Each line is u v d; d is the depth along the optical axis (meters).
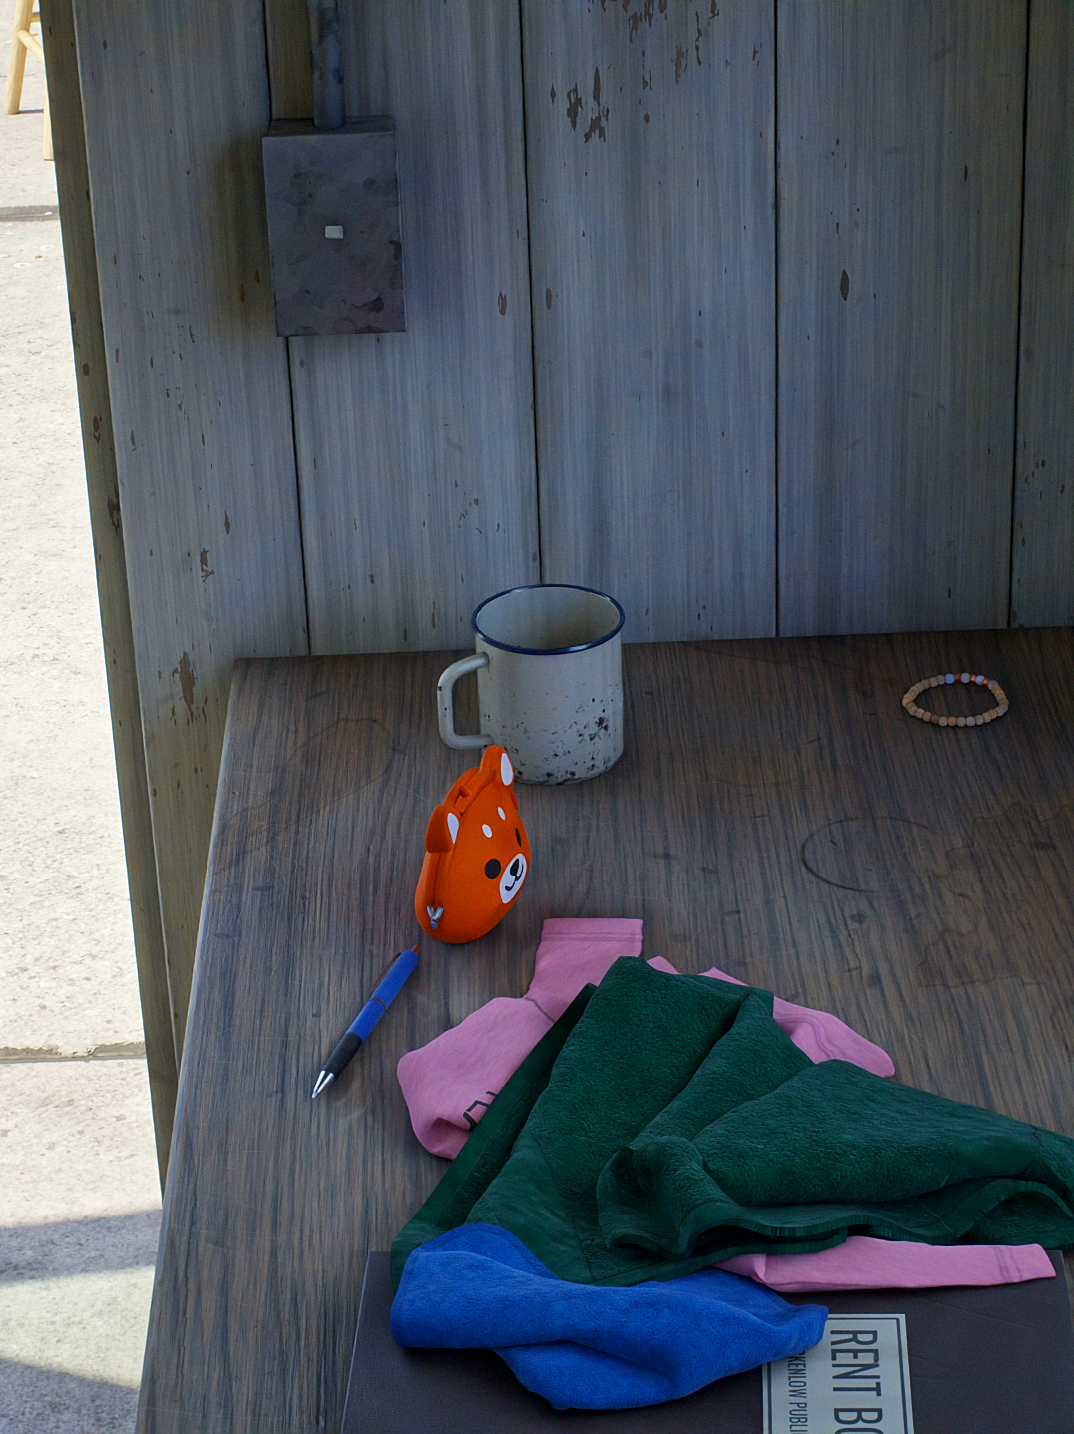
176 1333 1.429
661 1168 1.421
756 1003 1.560
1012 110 1.867
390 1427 1.332
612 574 1.994
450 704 1.833
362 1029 1.623
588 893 1.749
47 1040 3.322
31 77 6.316
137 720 2.062
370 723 1.928
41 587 4.272
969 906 1.725
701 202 1.888
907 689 1.945
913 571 1.998
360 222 1.843
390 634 2.009
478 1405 1.343
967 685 1.948
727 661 1.985
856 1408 1.333
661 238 1.897
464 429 1.948
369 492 1.965
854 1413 1.330
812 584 2.001
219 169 1.871
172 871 2.081
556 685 1.824
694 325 1.922
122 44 1.837
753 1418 1.330
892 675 1.962
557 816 1.824
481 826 1.687
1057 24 1.845
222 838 1.813
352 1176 1.529
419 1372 1.363
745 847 1.787
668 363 1.933
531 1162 1.482
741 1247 1.409
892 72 1.855
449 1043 1.580
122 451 1.949
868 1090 1.512
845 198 1.889
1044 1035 1.615
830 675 1.965
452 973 1.683
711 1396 1.343
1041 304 1.921
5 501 4.522
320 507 1.969
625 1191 1.439
